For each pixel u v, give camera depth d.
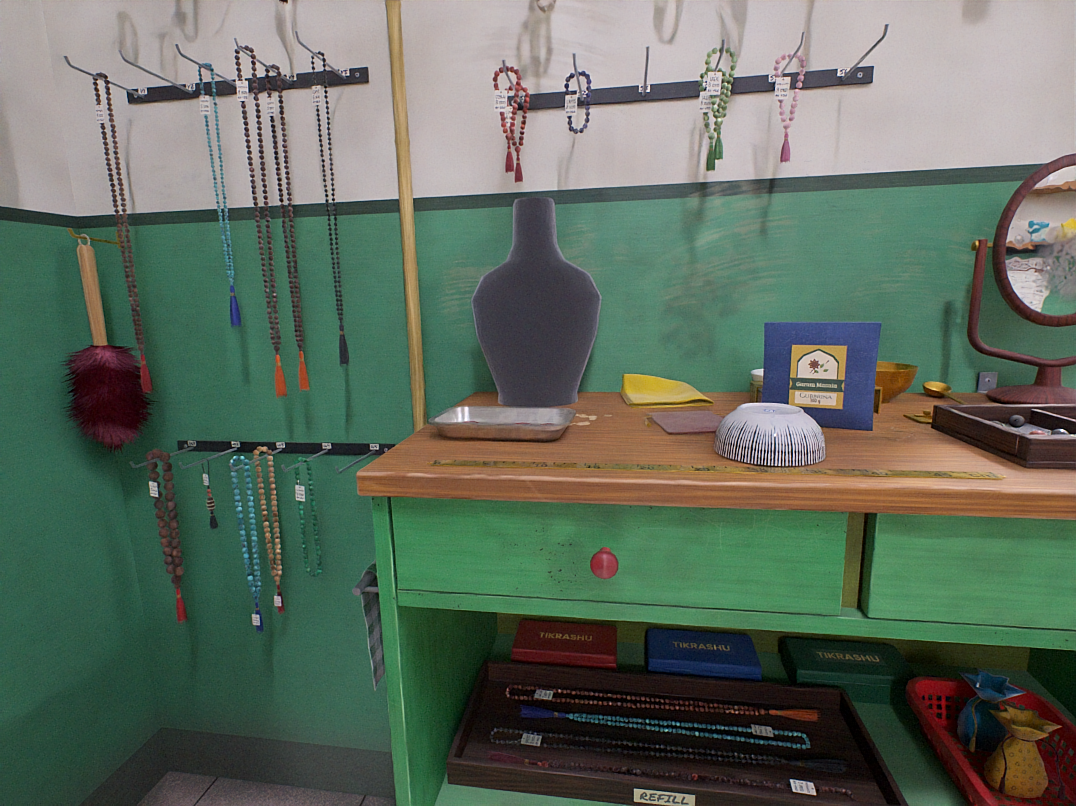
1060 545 0.463
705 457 0.553
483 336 0.845
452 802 0.690
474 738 0.781
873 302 0.843
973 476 0.476
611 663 0.889
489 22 0.855
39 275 0.958
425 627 0.656
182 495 1.097
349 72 0.897
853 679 0.832
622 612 0.537
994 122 0.777
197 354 1.036
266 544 1.088
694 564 0.515
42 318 0.963
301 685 1.136
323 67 0.906
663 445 0.600
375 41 0.886
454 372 0.965
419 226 0.929
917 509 0.462
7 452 0.909
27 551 0.940
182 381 1.051
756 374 0.819
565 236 0.895
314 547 1.072
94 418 0.965
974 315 0.756
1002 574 0.474
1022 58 0.759
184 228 0.995
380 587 0.569
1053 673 0.840
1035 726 0.673
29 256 0.942
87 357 0.947
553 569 0.538
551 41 0.846
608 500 0.502
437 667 0.698
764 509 0.496
